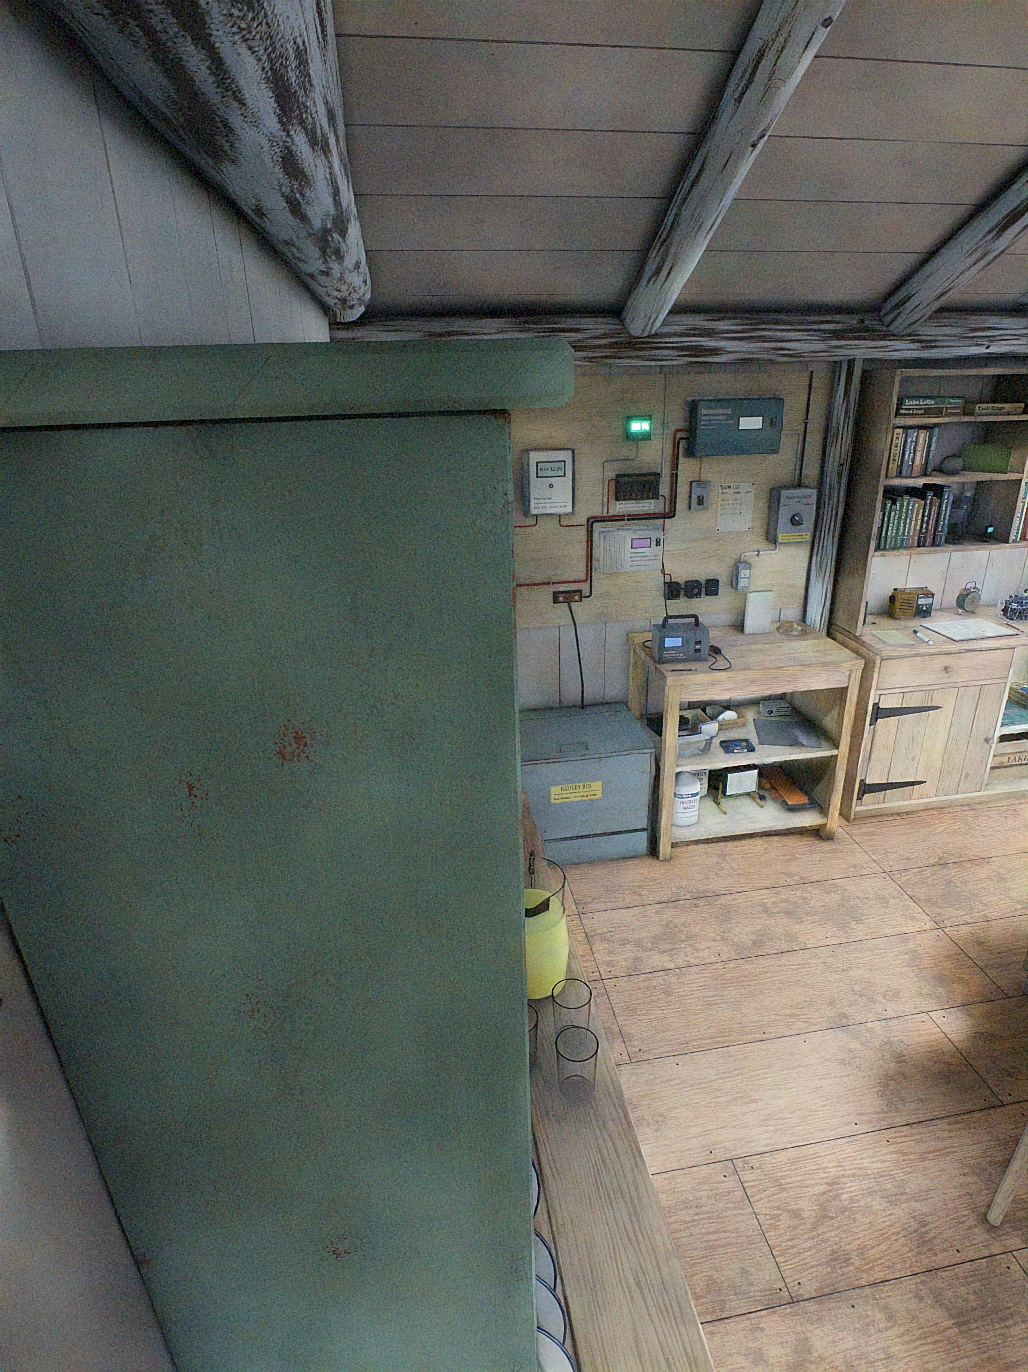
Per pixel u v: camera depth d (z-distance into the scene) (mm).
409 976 351
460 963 353
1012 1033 2200
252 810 305
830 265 2504
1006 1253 1652
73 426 244
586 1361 775
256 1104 365
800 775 3331
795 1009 2306
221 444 252
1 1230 286
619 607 3083
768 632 3118
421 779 313
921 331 2752
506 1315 466
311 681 289
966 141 1986
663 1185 1816
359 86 1651
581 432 2793
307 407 240
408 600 284
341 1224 408
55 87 427
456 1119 392
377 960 345
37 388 224
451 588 285
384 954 344
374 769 308
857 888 2829
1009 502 2998
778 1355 1491
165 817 300
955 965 2456
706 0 1525
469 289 2451
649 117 1815
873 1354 1488
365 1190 401
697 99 1774
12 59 376
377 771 308
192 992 334
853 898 2777
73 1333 330
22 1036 314
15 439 241
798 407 2895
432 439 263
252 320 1021
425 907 338
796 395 2877
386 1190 404
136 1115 355
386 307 2507
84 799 291
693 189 1928
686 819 3048
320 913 330
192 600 270
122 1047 339
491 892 341
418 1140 394
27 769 283
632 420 2778
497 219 2129
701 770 3211
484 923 347
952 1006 2300
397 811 317
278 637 280
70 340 423
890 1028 2230
